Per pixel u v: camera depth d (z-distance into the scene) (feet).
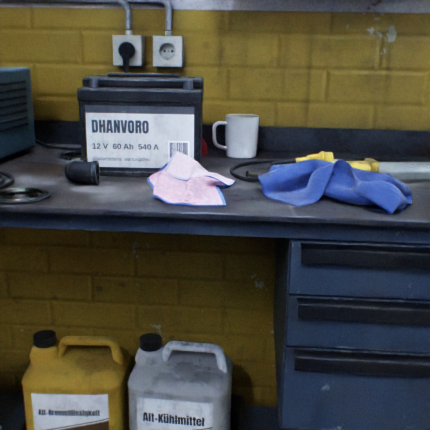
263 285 5.403
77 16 4.833
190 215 3.087
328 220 3.042
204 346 4.449
